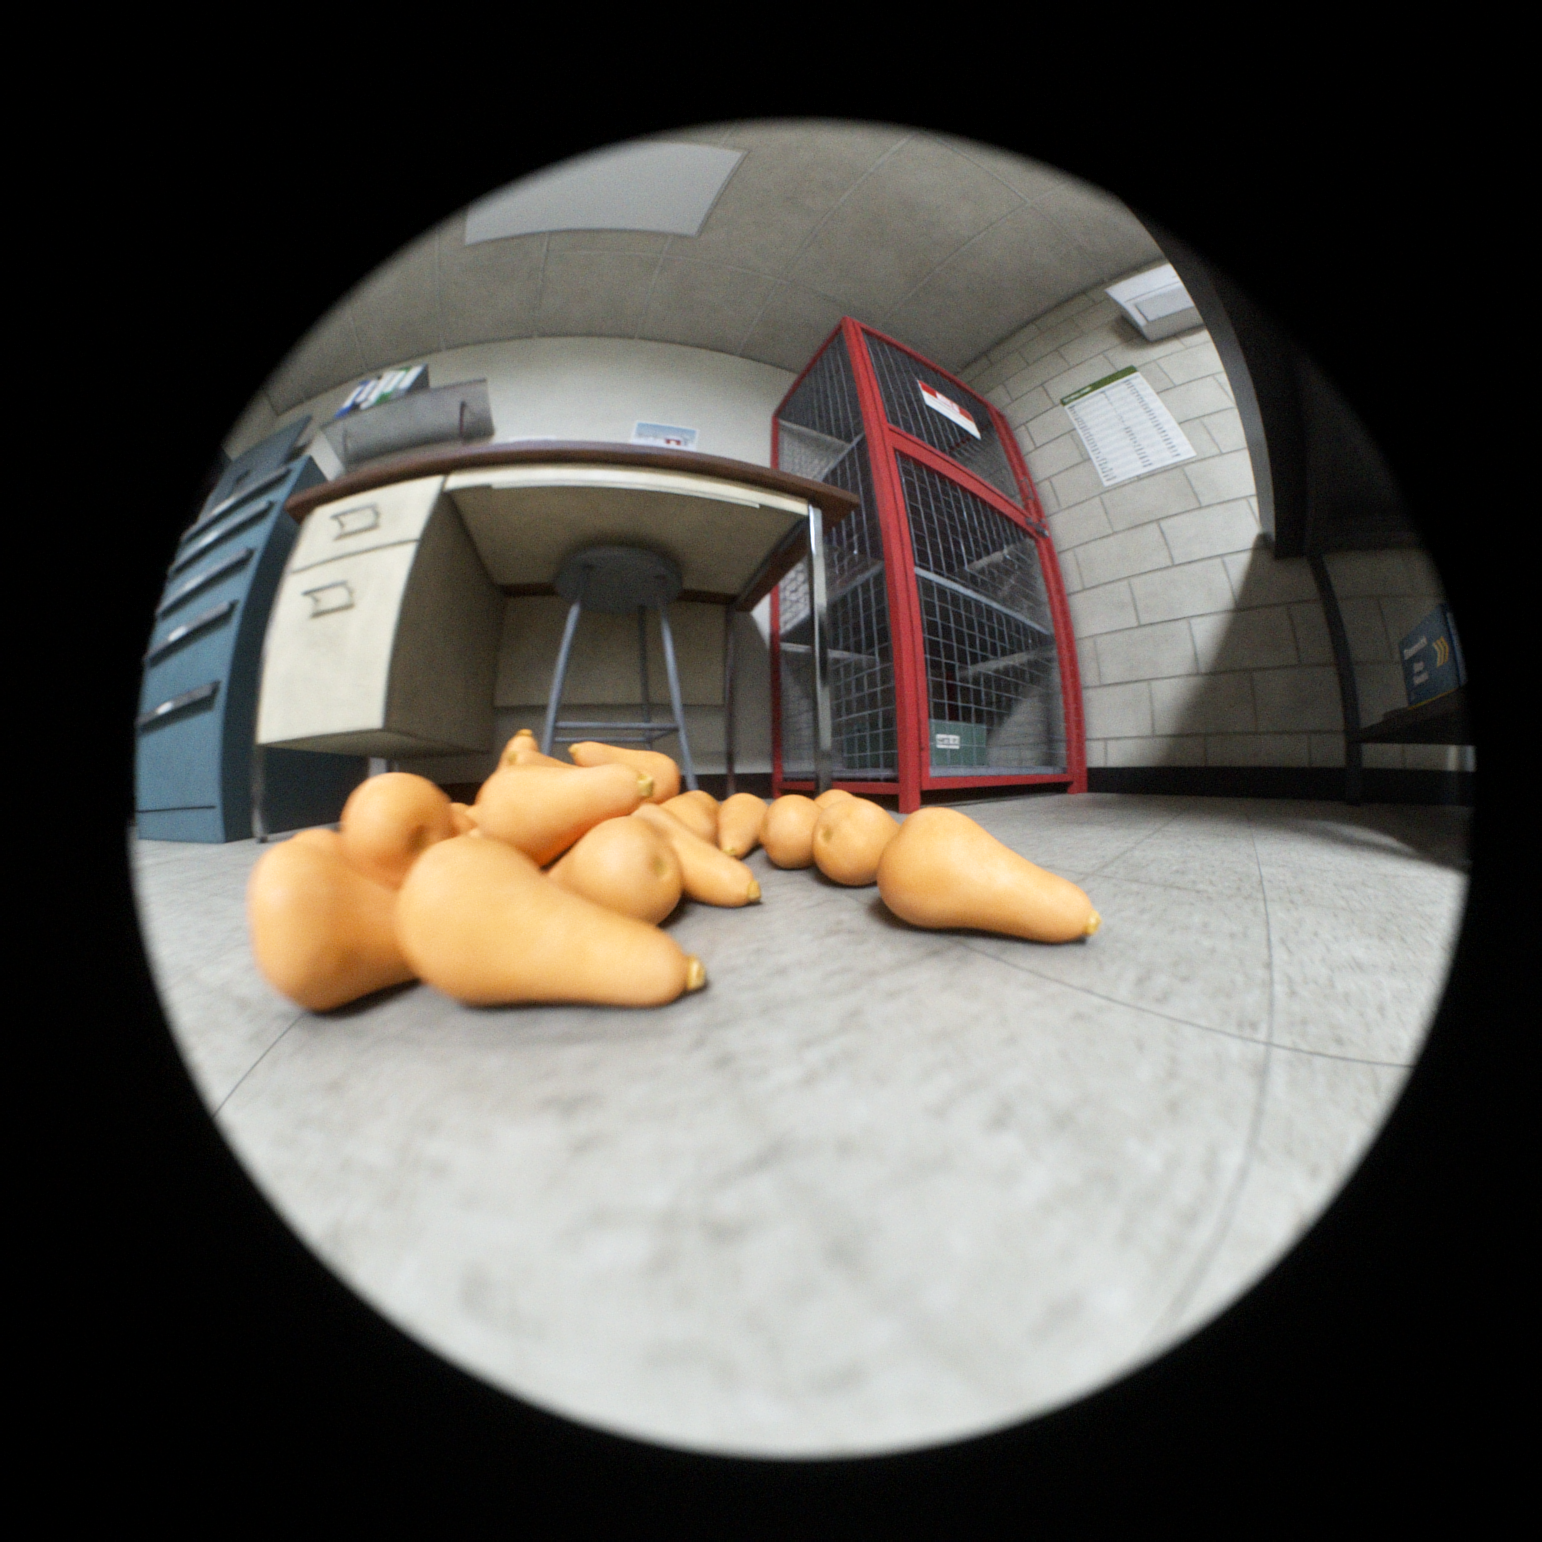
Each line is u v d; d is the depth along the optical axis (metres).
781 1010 0.126
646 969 0.114
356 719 0.333
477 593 0.683
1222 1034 0.054
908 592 0.770
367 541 0.286
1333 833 0.158
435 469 0.327
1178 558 0.732
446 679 0.592
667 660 0.815
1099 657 1.123
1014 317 0.713
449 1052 0.069
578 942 0.108
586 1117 0.064
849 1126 0.070
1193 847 0.273
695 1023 0.115
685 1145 0.062
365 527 0.274
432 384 0.499
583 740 0.934
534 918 0.103
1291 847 0.178
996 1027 0.102
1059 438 0.969
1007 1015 0.107
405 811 0.111
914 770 0.775
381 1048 0.054
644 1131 0.064
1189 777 0.843
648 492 0.573
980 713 1.693
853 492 1.109
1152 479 0.695
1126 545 0.903
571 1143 0.054
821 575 0.716
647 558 0.727
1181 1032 0.066
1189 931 0.124
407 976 0.091
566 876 0.182
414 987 0.094
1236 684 0.650
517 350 0.679
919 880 0.173
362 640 0.323
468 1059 0.070
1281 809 0.383
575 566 0.693
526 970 0.095
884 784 0.845
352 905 0.071
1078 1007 0.100
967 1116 0.067
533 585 0.904
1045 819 0.587
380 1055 0.051
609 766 0.204
